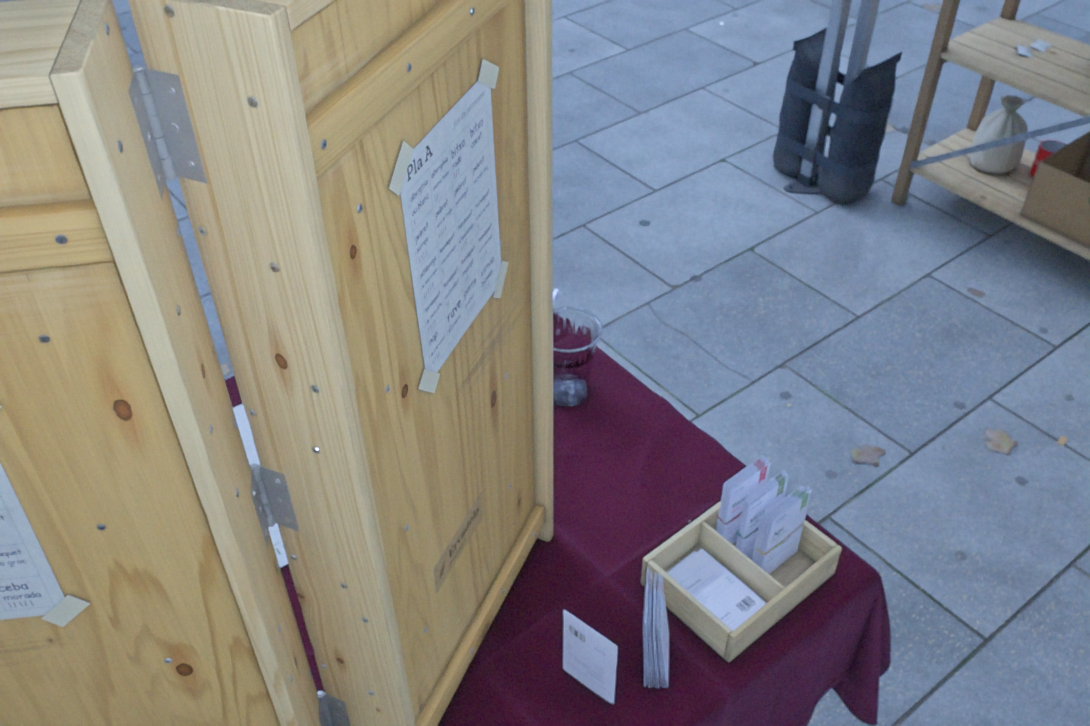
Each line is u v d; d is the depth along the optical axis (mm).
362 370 729
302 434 721
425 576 956
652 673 1150
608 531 1300
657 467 1379
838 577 1243
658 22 4159
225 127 561
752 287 2862
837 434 2439
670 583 1181
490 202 868
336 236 648
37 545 681
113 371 596
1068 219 2754
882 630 1353
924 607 2077
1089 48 2824
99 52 492
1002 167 2992
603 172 3318
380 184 684
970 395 2531
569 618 1078
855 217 3110
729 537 1257
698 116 3583
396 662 892
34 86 460
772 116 3576
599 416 1452
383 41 640
